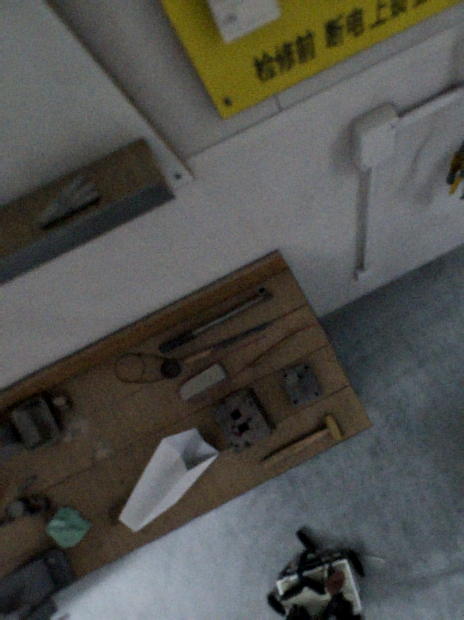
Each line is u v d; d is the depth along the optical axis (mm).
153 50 283
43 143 295
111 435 802
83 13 241
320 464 1626
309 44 328
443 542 1607
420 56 425
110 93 284
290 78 352
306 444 777
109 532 791
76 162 325
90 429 802
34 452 800
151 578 1602
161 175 331
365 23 335
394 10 337
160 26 270
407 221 972
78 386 807
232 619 1592
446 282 1667
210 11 264
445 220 1145
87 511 793
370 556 1598
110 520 792
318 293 1227
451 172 666
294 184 549
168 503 722
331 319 1660
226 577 1601
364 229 871
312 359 809
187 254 588
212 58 297
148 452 799
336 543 1608
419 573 1600
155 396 806
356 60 387
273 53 319
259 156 454
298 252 806
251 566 1604
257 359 798
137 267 553
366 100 453
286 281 819
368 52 385
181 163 385
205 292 727
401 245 1169
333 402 804
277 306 816
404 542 1607
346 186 632
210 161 419
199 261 628
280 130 429
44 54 240
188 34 271
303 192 582
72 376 795
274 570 1602
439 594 1595
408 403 1639
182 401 805
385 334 1656
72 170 330
